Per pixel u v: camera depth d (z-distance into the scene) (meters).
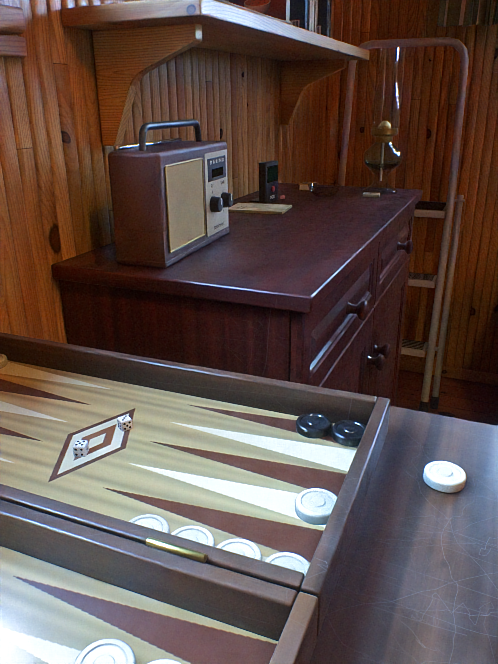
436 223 2.106
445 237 1.901
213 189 0.974
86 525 0.372
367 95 2.046
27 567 0.374
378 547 0.396
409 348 1.933
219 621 0.334
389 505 0.438
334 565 0.347
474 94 1.908
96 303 0.885
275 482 0.456
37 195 0.839
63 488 0.451
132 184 0.815
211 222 0.983
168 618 0.336
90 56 0.900
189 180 0.881
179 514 0.422
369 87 2.033
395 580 0.369
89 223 0.956
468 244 2.082
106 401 0.583
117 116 0.921
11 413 0.562
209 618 0.336
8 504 0.388
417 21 1.907
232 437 0.518
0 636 0.325
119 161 0.809
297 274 0.811
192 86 1.200
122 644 0.310
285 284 0.767
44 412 0.563
